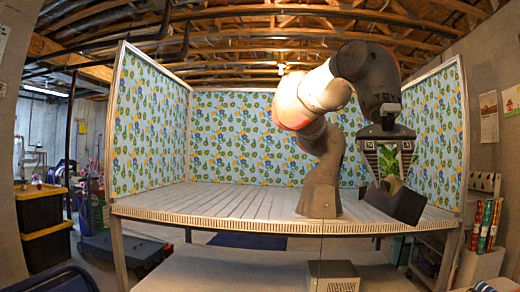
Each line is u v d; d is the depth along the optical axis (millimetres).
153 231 3398
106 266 2047
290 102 848
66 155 2732
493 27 1383
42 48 1973
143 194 1598
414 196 396
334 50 2977
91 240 2185
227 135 2516
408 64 3344
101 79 3340
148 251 2229
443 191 1387
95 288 505
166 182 2077
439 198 1427
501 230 1375
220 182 2518
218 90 2493
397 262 2363
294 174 2481
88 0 1619
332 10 2033
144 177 1700
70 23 2068
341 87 707
